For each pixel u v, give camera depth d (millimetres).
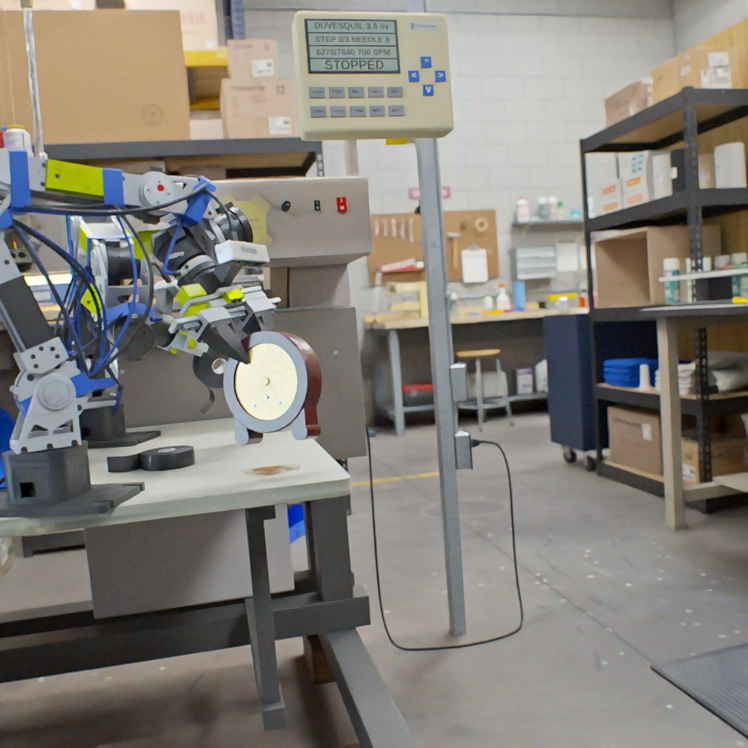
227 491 958
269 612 1276
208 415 1734
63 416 928
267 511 1044
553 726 1666
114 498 917
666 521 3050
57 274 1575
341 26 1381
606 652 2000
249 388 986
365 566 2862
